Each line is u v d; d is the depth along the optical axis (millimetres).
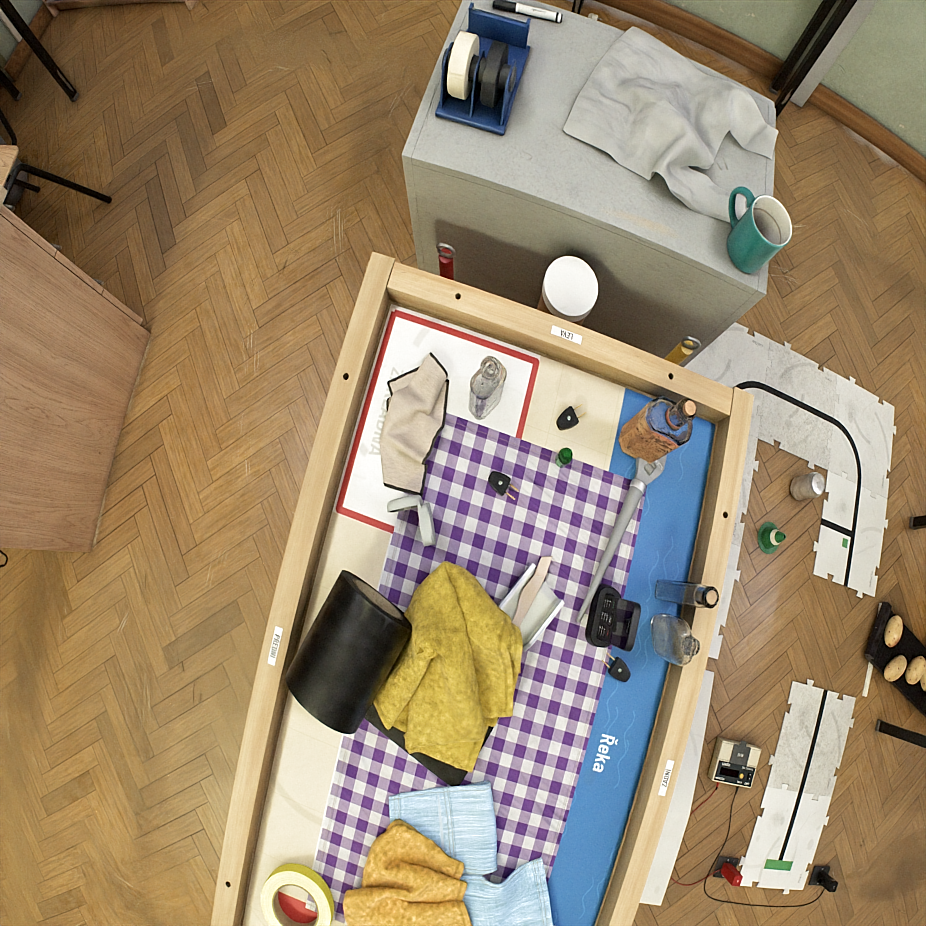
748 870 1368
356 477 802
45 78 1634
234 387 1495
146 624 1402
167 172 1578
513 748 763
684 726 733
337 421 769
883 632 1444
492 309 797
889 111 1546
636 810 746
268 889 696
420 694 718
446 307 798
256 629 1416
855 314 1606
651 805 717
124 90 1622
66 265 1061
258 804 720
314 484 757
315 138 1604
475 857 726
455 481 807
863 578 1490
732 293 835
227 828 689
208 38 1656
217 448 1472
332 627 660
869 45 1359
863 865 1374
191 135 1598
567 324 798
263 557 1441
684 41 1718
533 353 834
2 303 880
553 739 766
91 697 1363
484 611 705
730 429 789
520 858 741
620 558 802
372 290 794
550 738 766
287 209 1569
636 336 1113
